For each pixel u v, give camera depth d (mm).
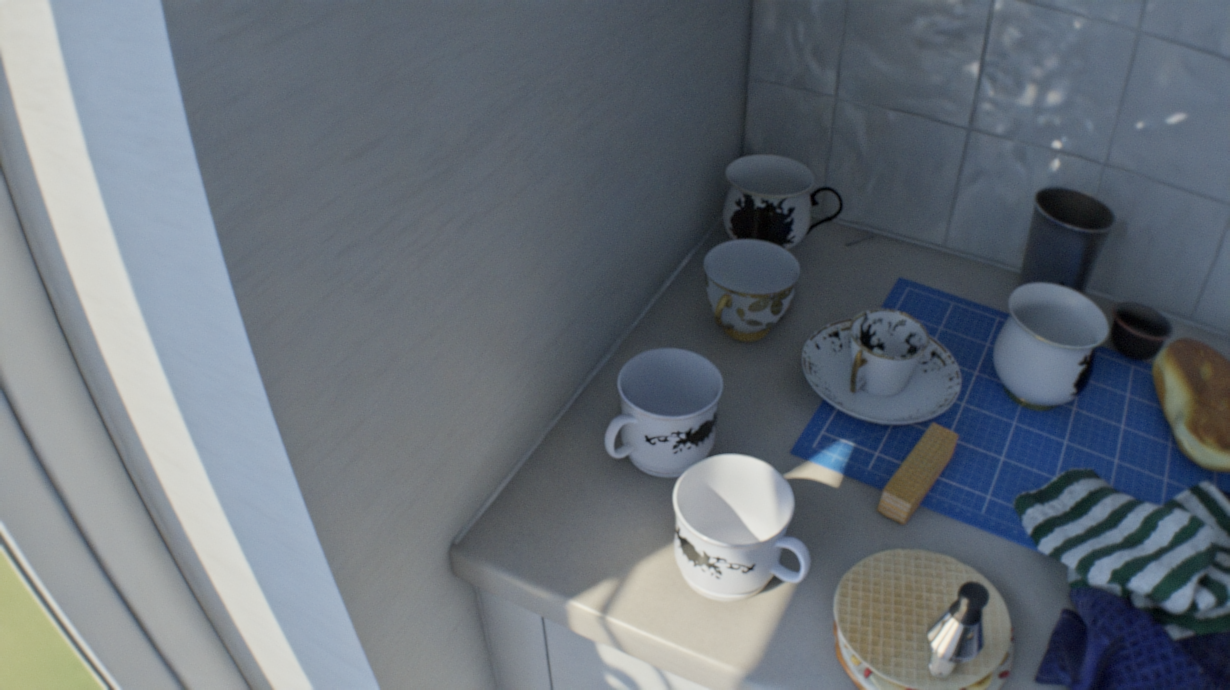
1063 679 514
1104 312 873
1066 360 696
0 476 511
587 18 610
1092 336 727
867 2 853
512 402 677
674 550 643
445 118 497
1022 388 726
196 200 359
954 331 844
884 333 776
